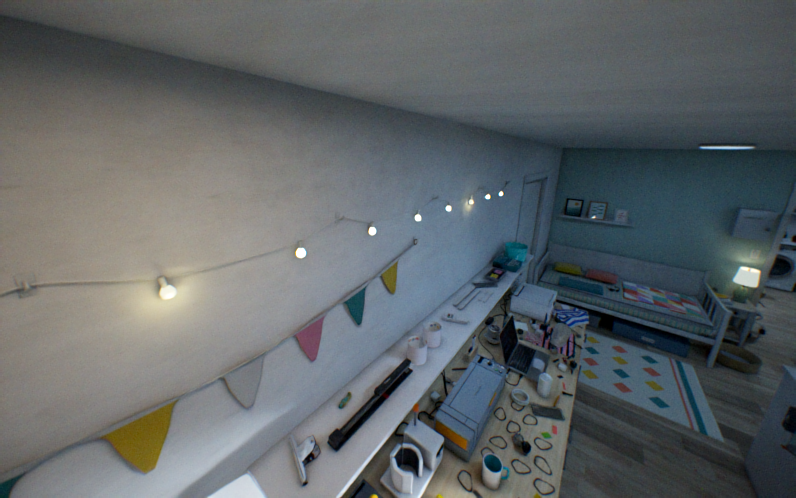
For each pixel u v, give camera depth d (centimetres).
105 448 52.0
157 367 56.4
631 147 367.3
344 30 37.6
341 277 94.2
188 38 42.0
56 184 42.1
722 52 41.3
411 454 121.9
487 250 219.5
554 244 479.6
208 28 38.3
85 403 48.8
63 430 47.1
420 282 139.7
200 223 58.2
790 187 323.1
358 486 115.0
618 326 370.4
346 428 87.0
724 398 277.1
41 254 42.1
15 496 44.1
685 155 369.3
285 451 81.6
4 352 40.9
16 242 40.1
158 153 50.9
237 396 70.2
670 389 285.4
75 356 46.8
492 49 42.8
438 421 133.9
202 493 68.3
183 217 55.6
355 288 100.9
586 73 53.4
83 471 50.1
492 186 203.0
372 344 115.5
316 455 80.6
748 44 38.2
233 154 61.0
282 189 71.6
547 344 211.0
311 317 86.7
